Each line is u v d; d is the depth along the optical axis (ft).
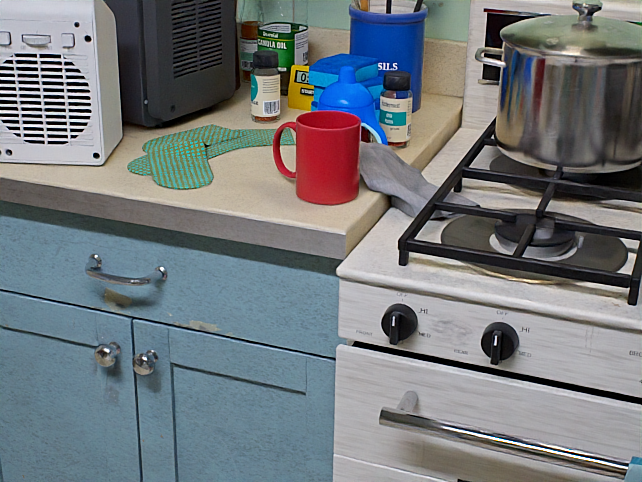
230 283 4.383
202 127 5.114
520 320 3.726
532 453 3.632
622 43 4.387
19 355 5.015
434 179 4.791
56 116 4.628
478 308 3.769
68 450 5.133
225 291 4.408
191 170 4.550
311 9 5.920
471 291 3.737
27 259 4.738
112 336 4.725
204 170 4.556
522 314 3.715
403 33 5.211
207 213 4.179
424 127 5.214
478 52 4.754
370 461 4.145
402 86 4.764
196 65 5.103
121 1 4.816
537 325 3.709
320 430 4.497
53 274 4.715
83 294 4.695
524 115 4.566
